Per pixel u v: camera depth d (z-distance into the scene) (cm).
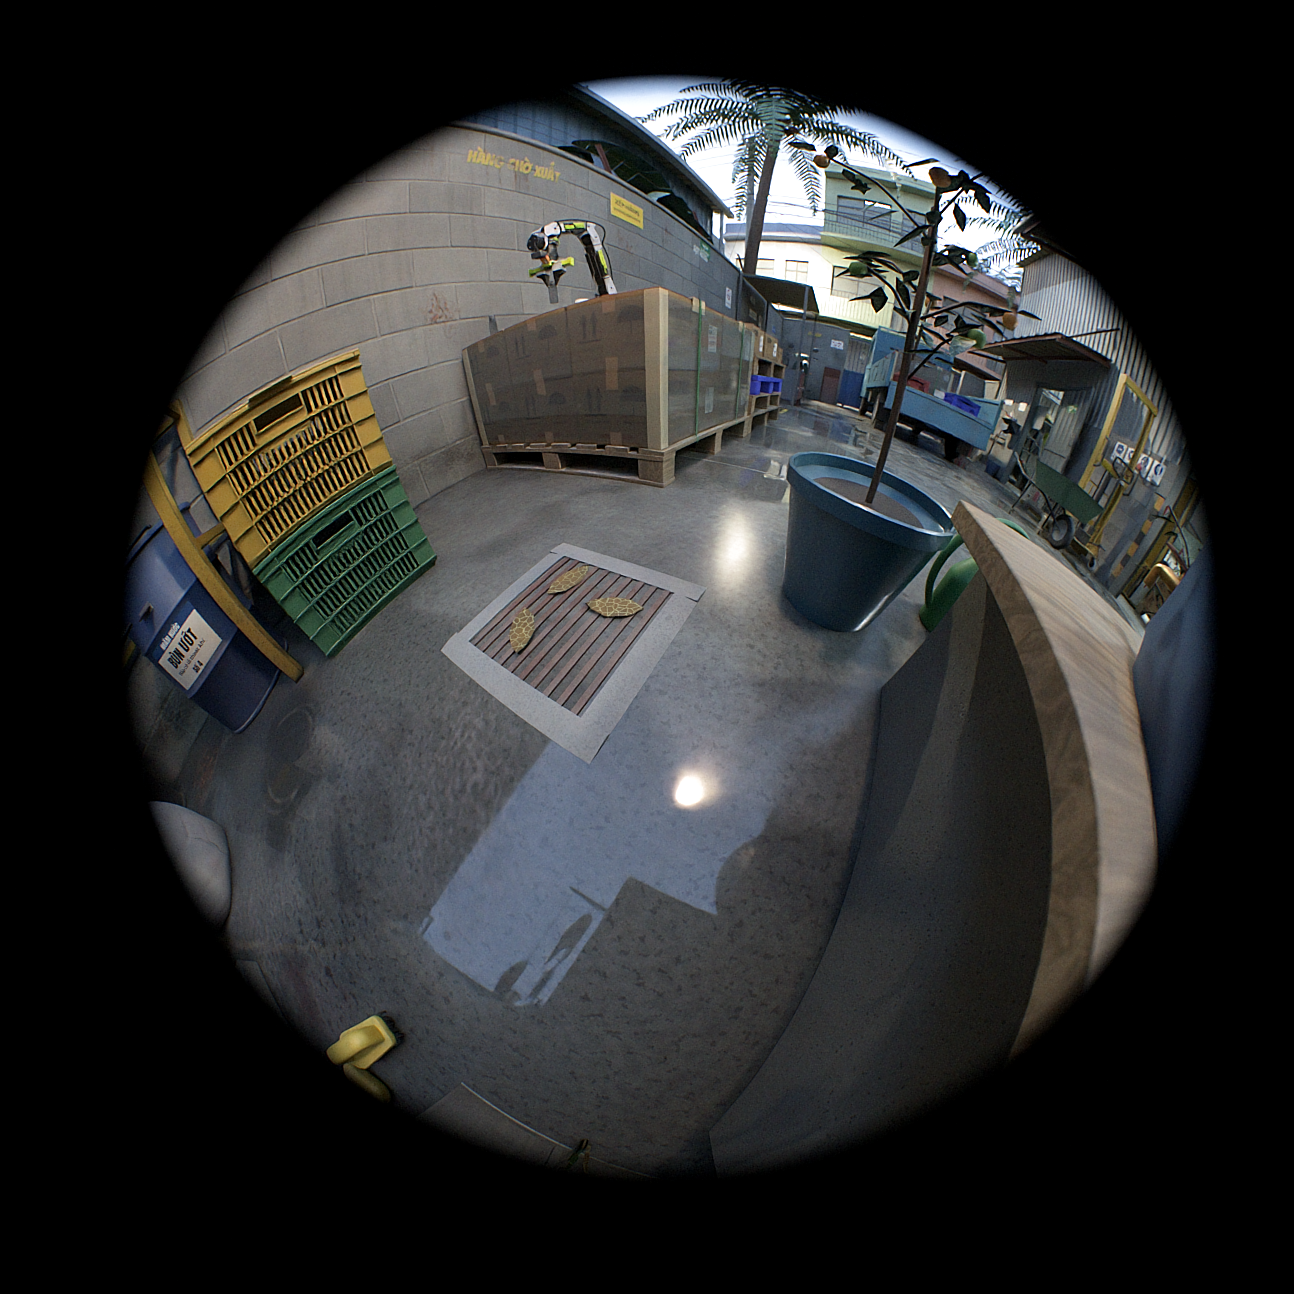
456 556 70.4
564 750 37.7
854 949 15.9
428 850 25.7
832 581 44.0
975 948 5.7
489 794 32.5
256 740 26.1
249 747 24.1
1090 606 11.1
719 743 38.8
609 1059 10.7
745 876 27.2
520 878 25.8
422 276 40.7
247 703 27.3
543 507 87.1
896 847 21.0
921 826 19.2
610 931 22.7
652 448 86.2
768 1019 14.3
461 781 33.1
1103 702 5.1
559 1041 11.7
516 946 19.9
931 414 218.6
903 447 233.1
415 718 38.7
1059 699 6.9
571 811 32.3
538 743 38.1
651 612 54.6
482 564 66.9
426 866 24.1
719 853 29.2
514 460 131.9
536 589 59.8
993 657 18.3
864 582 40.5
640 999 17.0
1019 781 10.5
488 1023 11.4
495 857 27.1
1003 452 283.8
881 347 323.2
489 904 22.9
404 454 85.2
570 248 80.1
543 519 81.3
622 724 40.7
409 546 58.1
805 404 400.6
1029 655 10.0
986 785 13.7
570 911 23.9
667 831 31.1
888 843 22.7
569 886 26.0
